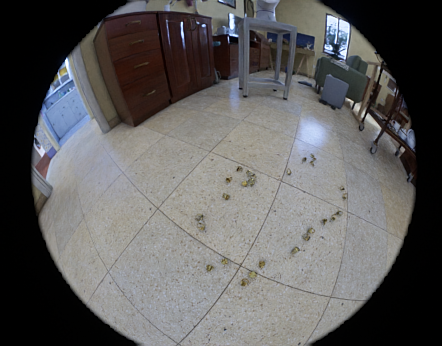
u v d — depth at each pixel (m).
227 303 0.226
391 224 0.242
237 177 0.497
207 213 0.409
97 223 0.357
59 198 0.411
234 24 1.229
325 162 0.529
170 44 0.666
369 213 0.322
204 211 0.414
